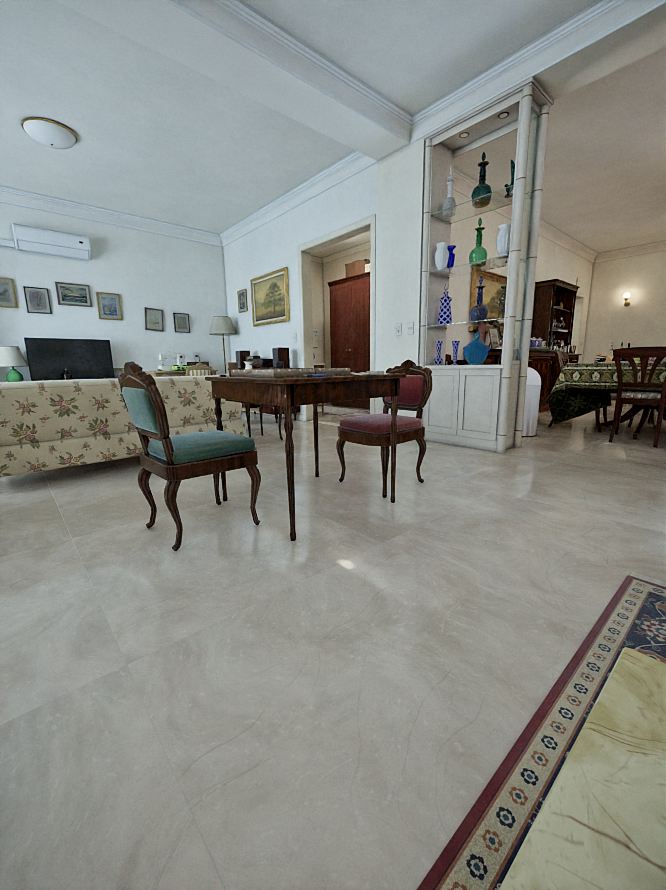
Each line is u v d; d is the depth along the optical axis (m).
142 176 4.429
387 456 2.192
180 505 2.203
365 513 2.041
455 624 1.164
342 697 0.915
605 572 1.436
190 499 2.300
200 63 2.591
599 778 0.336
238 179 4.537
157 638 1.124
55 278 5.125
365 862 0.611
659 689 0.426
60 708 0.898
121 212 5.434
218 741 0.812
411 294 3.809
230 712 0.880
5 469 2.432
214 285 6.558
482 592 1.324
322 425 5.034
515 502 2.166
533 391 3.957
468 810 0.680
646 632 1.107
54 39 2.570
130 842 0.642
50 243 4.894
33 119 3.355
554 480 2.554
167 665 1.022
